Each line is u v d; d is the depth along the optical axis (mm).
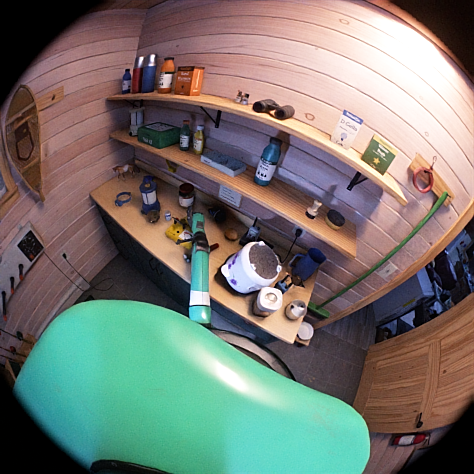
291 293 883
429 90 180
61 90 278
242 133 744
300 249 1008
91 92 503
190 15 299
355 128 414
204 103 493
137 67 503
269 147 608
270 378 55
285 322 775
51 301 838
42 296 722
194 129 838
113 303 57
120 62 499
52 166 557
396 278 757
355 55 279
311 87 468
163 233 930
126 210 962
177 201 1113
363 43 215
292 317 757
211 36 409
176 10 256
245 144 777
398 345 1127
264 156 633
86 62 282
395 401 633
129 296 1413
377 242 734
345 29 200
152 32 394
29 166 333
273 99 571
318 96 482
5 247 298
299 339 1394
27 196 434
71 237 962
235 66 514
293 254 1057
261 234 1089
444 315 721
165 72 504
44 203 604
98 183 1027
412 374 690
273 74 489
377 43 178
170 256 854
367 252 799
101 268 1456
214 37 412
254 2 206
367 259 823
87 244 1168
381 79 296
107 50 330
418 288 1282
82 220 1023
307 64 402
